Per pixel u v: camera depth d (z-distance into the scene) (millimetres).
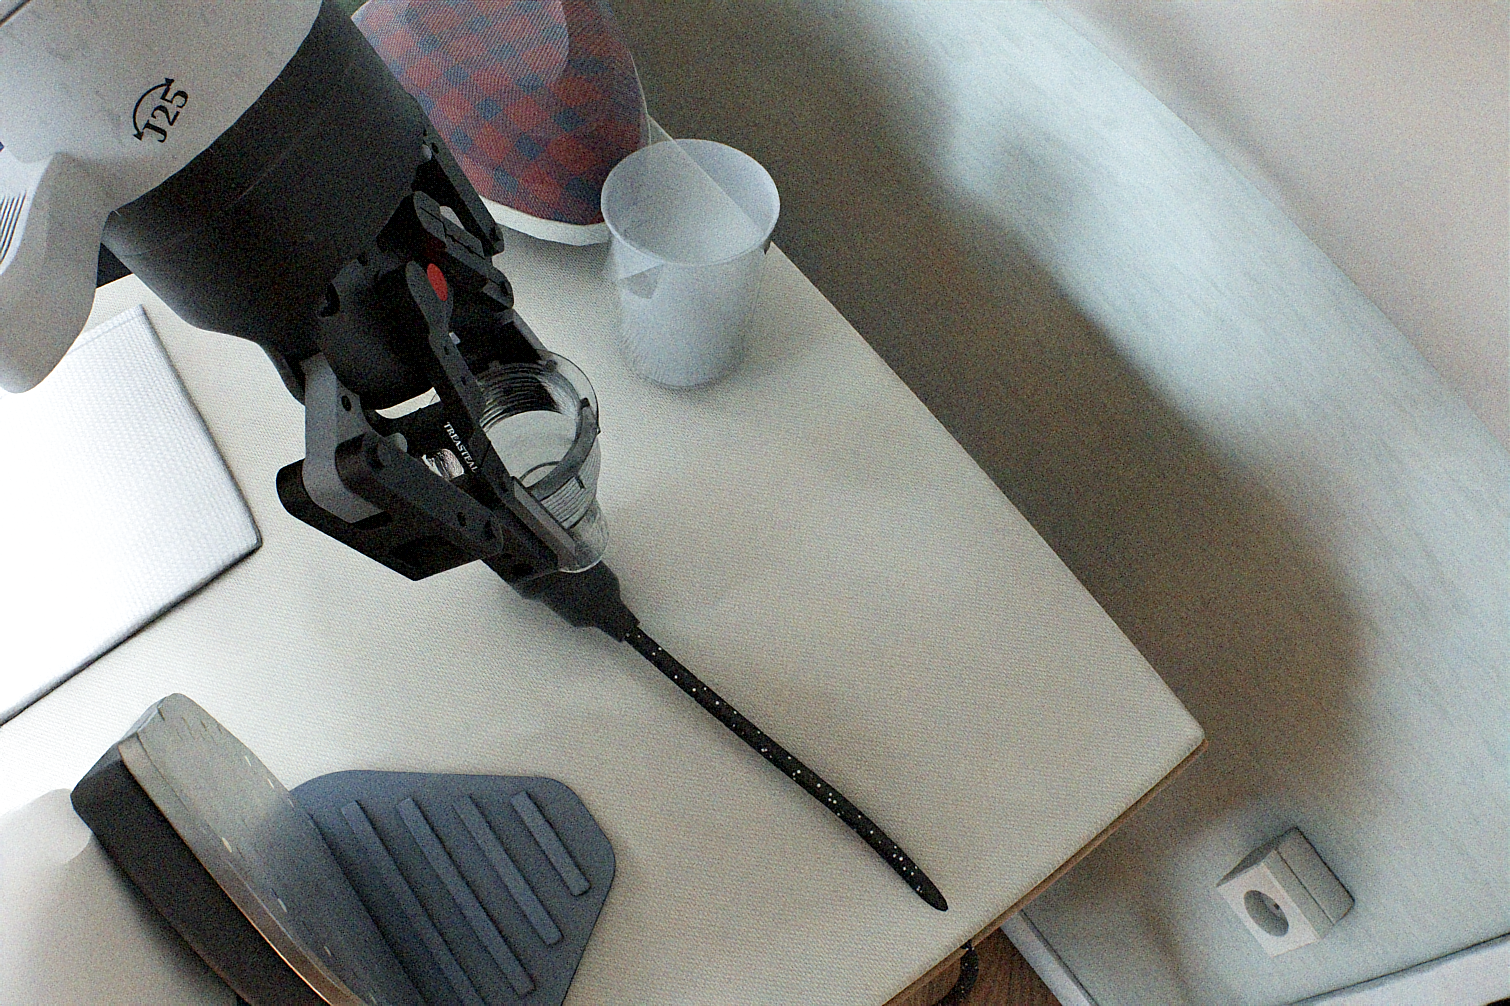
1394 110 202
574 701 487
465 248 315
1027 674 505
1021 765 485
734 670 498
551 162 534
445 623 499
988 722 493
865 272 824
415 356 280
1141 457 669
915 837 468
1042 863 465
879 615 514
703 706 479
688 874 456
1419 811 584
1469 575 485
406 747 472
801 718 490
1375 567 541
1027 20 560
